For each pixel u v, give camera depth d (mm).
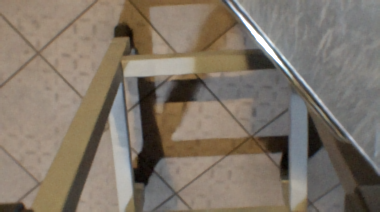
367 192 116
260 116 1322
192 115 1324
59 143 1352
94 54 1279
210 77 1293
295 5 330
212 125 1331
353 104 350
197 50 1273
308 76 344
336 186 1380
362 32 335
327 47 338
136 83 1300
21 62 1288
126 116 1116
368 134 356
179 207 1404
